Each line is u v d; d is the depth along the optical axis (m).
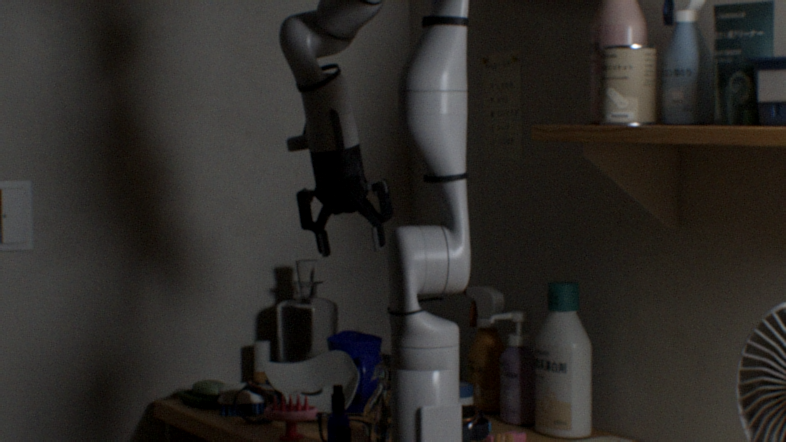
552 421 2.811
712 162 2.606
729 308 2.583
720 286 2.599
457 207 2.426
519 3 3.062
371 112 3.391
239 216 3.282
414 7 3.397
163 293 3.225
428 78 2.398
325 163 2.681
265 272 3.311
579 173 2.916
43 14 3.101
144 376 3.217
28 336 3.118
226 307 3.280
